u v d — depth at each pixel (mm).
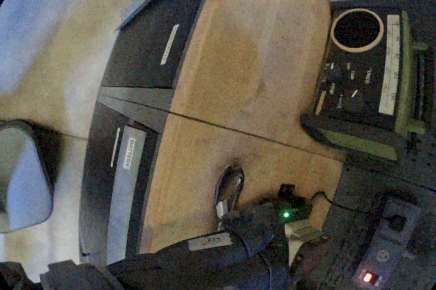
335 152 538
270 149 365
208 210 311
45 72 798
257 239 96
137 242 329
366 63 316
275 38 321
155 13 493
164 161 268
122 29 843
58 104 878
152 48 432
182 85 268
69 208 992
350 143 388
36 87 784
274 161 378
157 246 271
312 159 463
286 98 364
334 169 558
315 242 333
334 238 566
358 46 330
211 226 322
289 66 354
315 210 541
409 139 449
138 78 457
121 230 366
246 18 280
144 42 493
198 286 77
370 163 532
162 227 270
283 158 393
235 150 318
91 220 665
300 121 381
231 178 325
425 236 353
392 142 254
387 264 383
